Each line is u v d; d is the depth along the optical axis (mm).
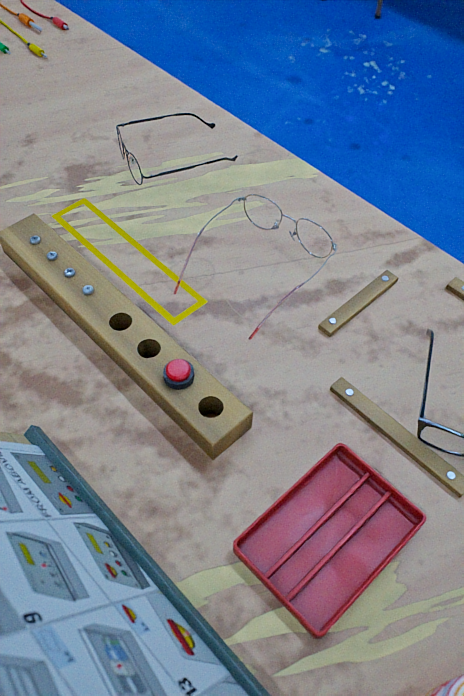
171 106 894
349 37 2562
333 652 480
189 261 717
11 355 636
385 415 594
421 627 492
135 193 784
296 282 702
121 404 605
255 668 472
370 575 511
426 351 649
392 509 545
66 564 422
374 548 525
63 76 933
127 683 360
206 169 814
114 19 2608
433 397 617
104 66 951
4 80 924
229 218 760
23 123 863
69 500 506
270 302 684
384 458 577
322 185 800
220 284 698
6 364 629
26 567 387
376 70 2421
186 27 2582
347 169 2067
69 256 674
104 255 720
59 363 631
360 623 493
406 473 568
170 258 719
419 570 518
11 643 322
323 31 2586
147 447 578
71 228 744
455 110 2276
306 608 496
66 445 578
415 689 466
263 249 731
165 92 914
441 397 617
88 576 428
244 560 507
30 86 916
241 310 676
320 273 710
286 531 532
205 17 2633
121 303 637
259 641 483
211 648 459
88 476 560
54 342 646
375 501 549
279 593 489
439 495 557
